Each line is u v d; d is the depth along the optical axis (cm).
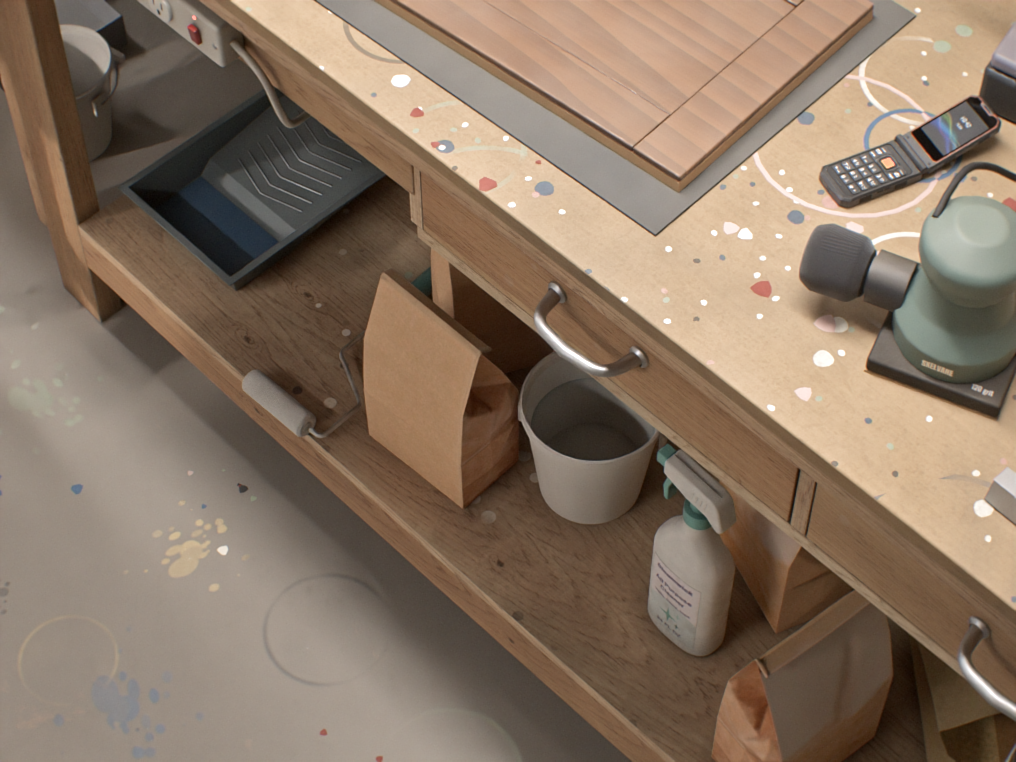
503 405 226.5
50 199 263.7
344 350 246.3
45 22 235.3
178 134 298.2
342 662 245.5
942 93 176.0
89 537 256.4
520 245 169.8
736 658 222.5
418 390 225.1
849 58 178.2
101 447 264.7
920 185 169.5
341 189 260.6
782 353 159.0
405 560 254.2
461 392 220.0
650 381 172.8
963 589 148.8
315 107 190.3
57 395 269.9
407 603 250.4
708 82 174.0
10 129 299.5
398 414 231.3
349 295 253.6
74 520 258.0
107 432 266.2
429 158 172.7
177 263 257.1
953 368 153.6
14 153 296.5
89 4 312.9
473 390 225.0
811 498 164.2
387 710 241.6
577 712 227.7
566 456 220.5
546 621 225.7
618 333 172.3
